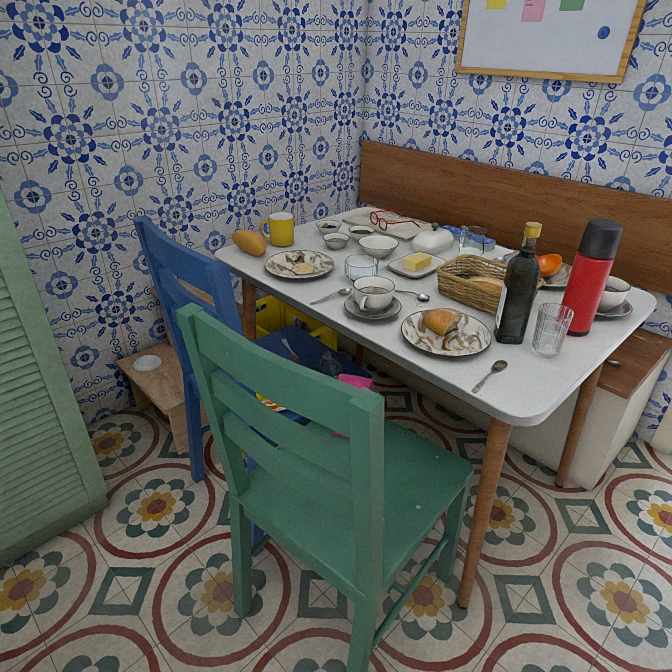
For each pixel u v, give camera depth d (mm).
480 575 1430
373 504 735
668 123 1502
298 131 2094
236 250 1557
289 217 1597
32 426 1266
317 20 1950
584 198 1721
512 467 1787
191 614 1322
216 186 1920
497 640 1280
